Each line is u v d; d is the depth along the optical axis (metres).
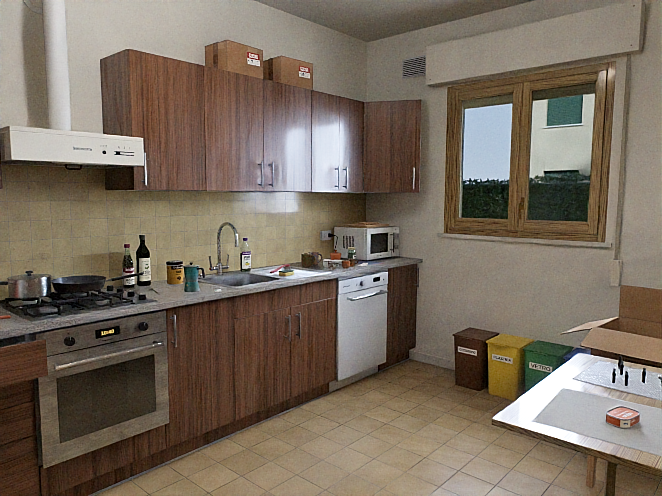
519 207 3.676
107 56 2.741
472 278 4.028
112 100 2.741
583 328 2.531
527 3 3.588
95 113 2.814
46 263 2.675
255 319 3.023
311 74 3.641
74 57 2.712
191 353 2.705
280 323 3.178
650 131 3.154
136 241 3.040
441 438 3.010
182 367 2.670
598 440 1.428
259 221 3.743
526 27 3.509
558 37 3.376
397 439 2.996
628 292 2.636
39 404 2.121
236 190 3.155
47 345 2.124
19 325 2.078
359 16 3.881
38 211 2.629
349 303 3.660
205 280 3.250
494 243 3.884
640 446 1.393
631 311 2.634
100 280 2.600
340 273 3.520
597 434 1.463
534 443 2.953
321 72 4.127
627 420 1.497
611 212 3.332
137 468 2.591
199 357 2.745
